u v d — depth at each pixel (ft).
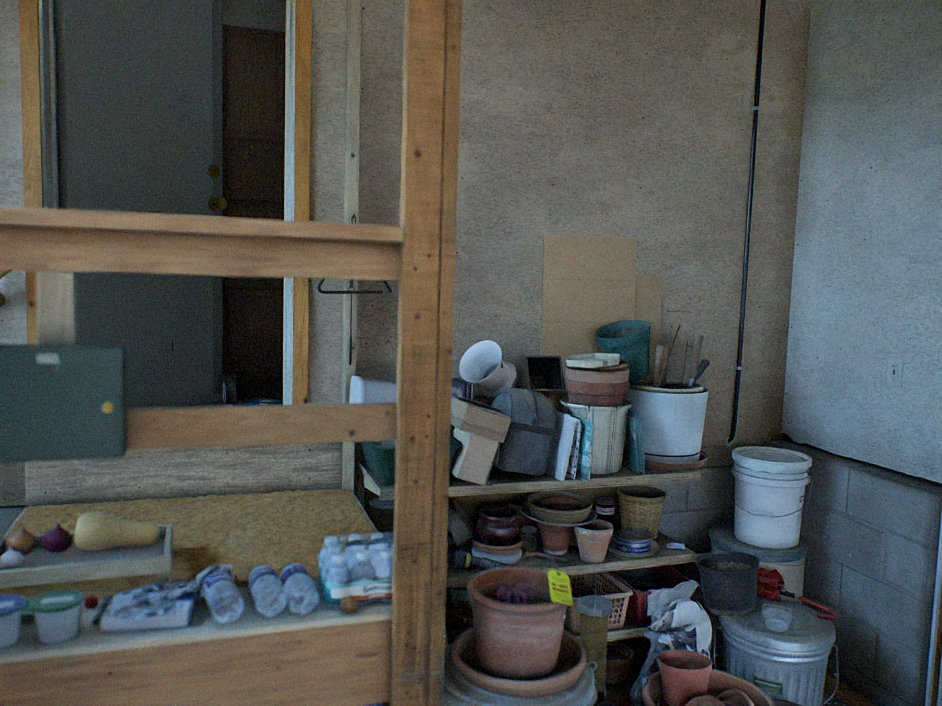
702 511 12.092
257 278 13.983
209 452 9.447
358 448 10.227
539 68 10.498
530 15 10.386
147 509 8.831
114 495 9.156
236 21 14.560
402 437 6.173
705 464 11.970
